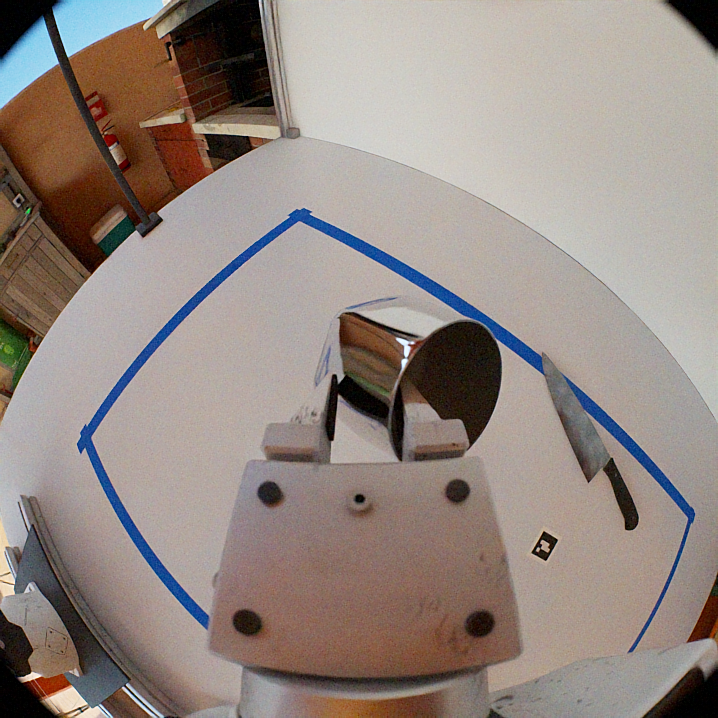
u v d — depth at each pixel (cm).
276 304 35.1
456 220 42.6
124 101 90.5
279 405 29.7
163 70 94.5
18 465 21.8
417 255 38.7
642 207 23.0
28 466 22.3
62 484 22.8
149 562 20.8
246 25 61.6
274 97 47.1
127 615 16.2
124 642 13.5
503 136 32.3
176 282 37.3
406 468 6.6
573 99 18.8
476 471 6.4
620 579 18.3
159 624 16.9
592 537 22.1
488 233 41.6
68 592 13.5
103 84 62.5
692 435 25.7
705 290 19.8
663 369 31.5
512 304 35.5
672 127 9.6
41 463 23.3
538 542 22.9
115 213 137.6
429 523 5.4
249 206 44.5
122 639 13.7
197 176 146.1
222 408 29.4
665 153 13.6
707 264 17.3
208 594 20.2
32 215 66.8
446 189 46.8
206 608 19.3
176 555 21.8
